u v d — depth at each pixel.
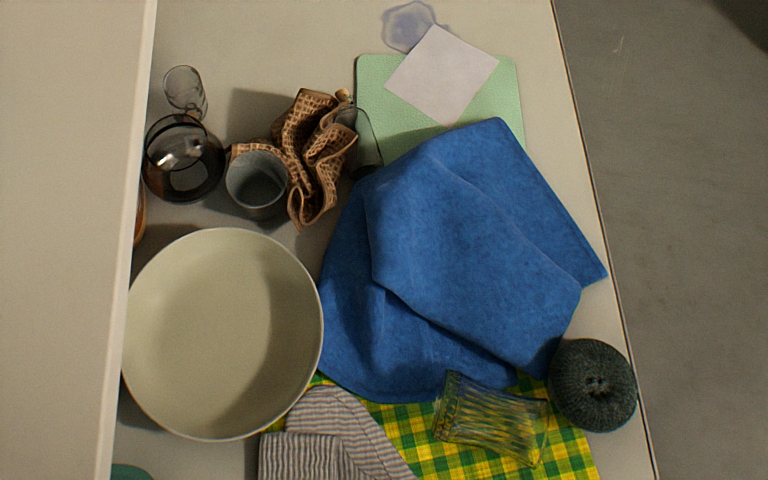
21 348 0.305
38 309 0.313
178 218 0.845
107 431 0.294
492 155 0.858
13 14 0.391
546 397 0.738
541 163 0.870
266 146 0.819
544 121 0.897
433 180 0.810
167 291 0.796
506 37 0.960
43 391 0.296
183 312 0.787
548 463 0.708
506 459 0.711
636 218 1.743
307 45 0.960
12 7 0.393
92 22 0.387
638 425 0.725
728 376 1.560
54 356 0.303
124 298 0.327
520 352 0.739
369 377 0.749
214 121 0.907
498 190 0.836
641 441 0.718
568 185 0.855
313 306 0.762
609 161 1.818
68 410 0.292
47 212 0.335
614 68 1.951
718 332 1.606
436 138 0.845
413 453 0.715
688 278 1.668
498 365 0.752
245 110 0.914
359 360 0.757
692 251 1.699
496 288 0.762
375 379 0.747
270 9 0.990
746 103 1.890
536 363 0.740
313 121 0.883
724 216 1.740
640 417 0.729
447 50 0.948
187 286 0.801
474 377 0.747
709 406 1.531
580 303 0.787
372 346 0.749
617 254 1.700
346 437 0.716
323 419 0.724
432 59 0.940
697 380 1.558
